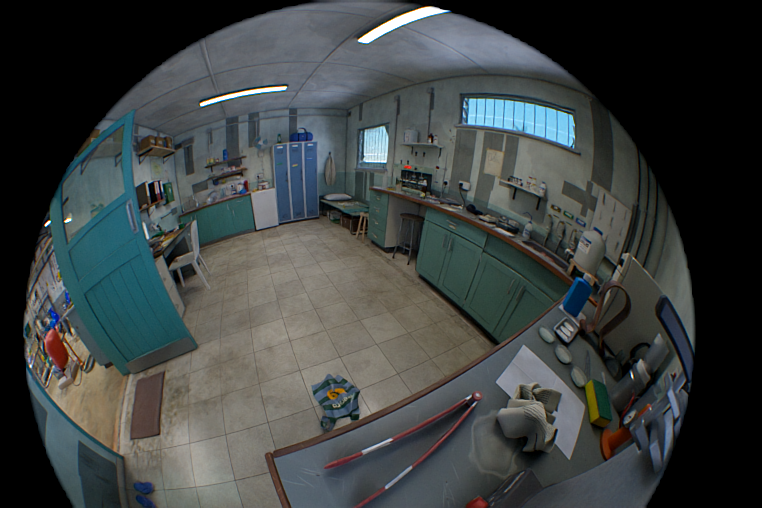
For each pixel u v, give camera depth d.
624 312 0.267
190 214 2.662
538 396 0.269
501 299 1.393
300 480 0.215
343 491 0.209
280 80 1.094
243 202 3.101
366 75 1.189
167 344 1.258
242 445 0.984
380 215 2.508
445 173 1.907
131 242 0.671
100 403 0.814
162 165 1.557
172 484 0.677
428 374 1.413
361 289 2.126
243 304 1.907
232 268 2.487
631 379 0.184
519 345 0.396
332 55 0.663
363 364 1.461
